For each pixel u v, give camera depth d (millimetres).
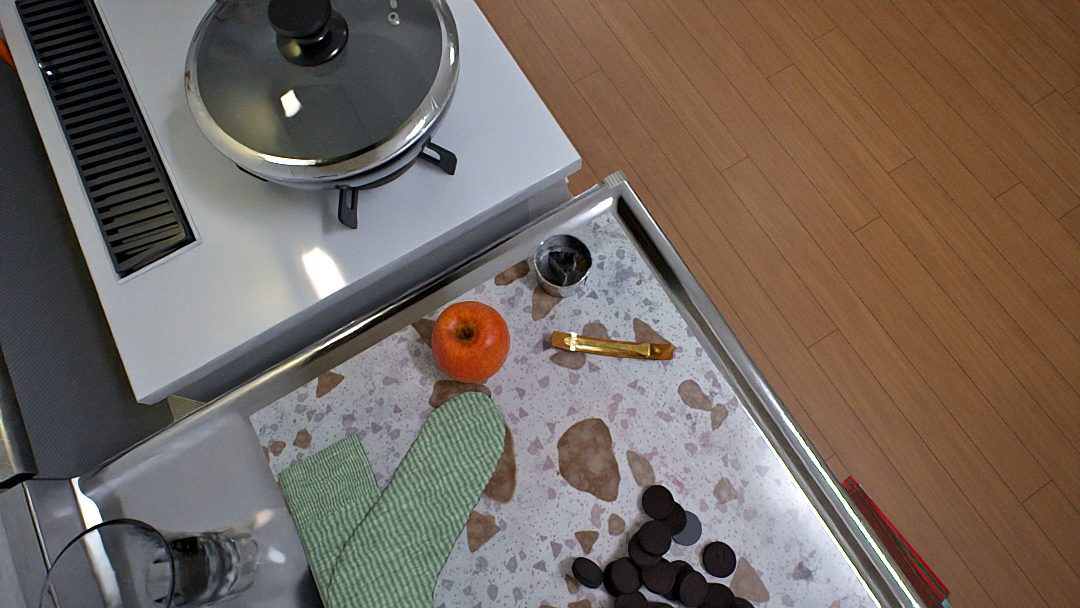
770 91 1514
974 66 1536
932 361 1295
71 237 640
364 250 513
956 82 1521
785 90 1515
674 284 503
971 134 1473
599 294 502
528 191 541
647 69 1537
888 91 1513
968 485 1215
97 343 585
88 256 512
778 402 469
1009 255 1372
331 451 458
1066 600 1148
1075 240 1383
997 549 1177
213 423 467
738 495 451
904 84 1520
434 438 461
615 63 1543
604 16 1590
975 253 1374
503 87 565
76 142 535
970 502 1204
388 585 425
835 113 1493
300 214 524
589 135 1476
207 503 452
